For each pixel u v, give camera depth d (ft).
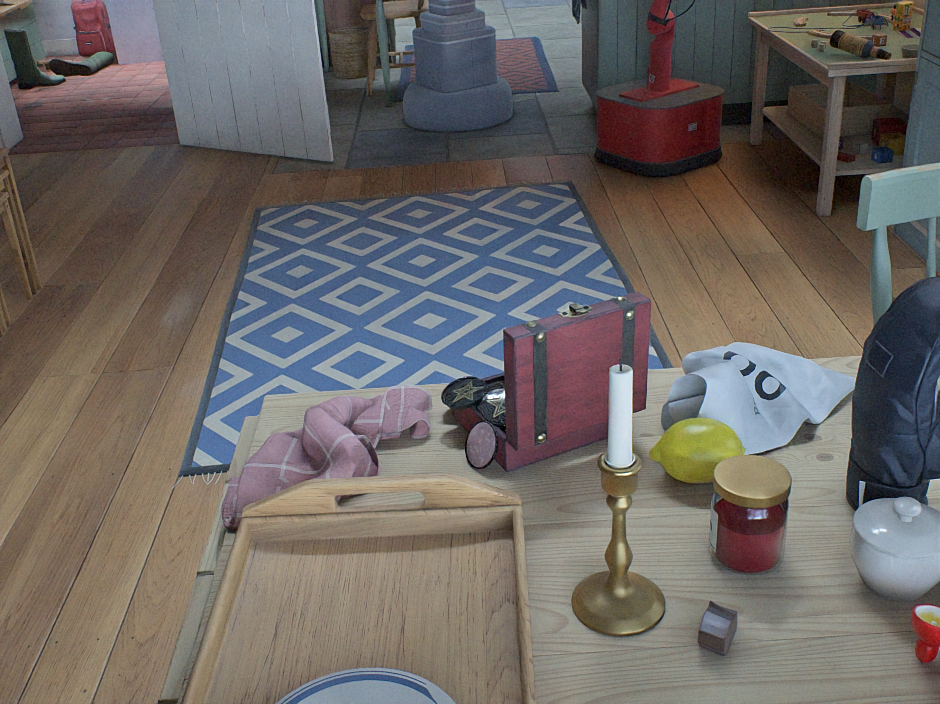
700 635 3.040
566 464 3.995
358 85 20.505
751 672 3.001
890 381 3.291
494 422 3.992
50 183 15.955
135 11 23.240
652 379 4.535
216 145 16.956
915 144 11.536
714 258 11.903
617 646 3.124
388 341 10.483
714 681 2.979
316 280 11.970
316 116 15.725
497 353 10.116
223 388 9.817
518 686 2.970
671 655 3.078
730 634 3.069
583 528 3.638
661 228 12.820
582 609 3.232
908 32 13.380
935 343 3.189
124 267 12.723
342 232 13.290
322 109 15.614
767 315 10.543
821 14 14.765
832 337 10.041
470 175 15.096
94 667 6.671
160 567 7.529
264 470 3.873
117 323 11.293
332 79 21.101
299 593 3.382
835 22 14.218
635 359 3.889
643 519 3.663
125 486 8.486
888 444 3.360
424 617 3.246
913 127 11.558
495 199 14.061
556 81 19.835
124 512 8.164
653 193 13.959
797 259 11.738
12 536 7.971
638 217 13.200
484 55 17.155
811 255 11.814
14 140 18.040
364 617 3.263
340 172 15.587
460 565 3.459
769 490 3.238
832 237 12.246
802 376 4.353
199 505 8.186
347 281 11.890
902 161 12.834
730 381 3.960
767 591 3.298
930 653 2.957
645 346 3.883
